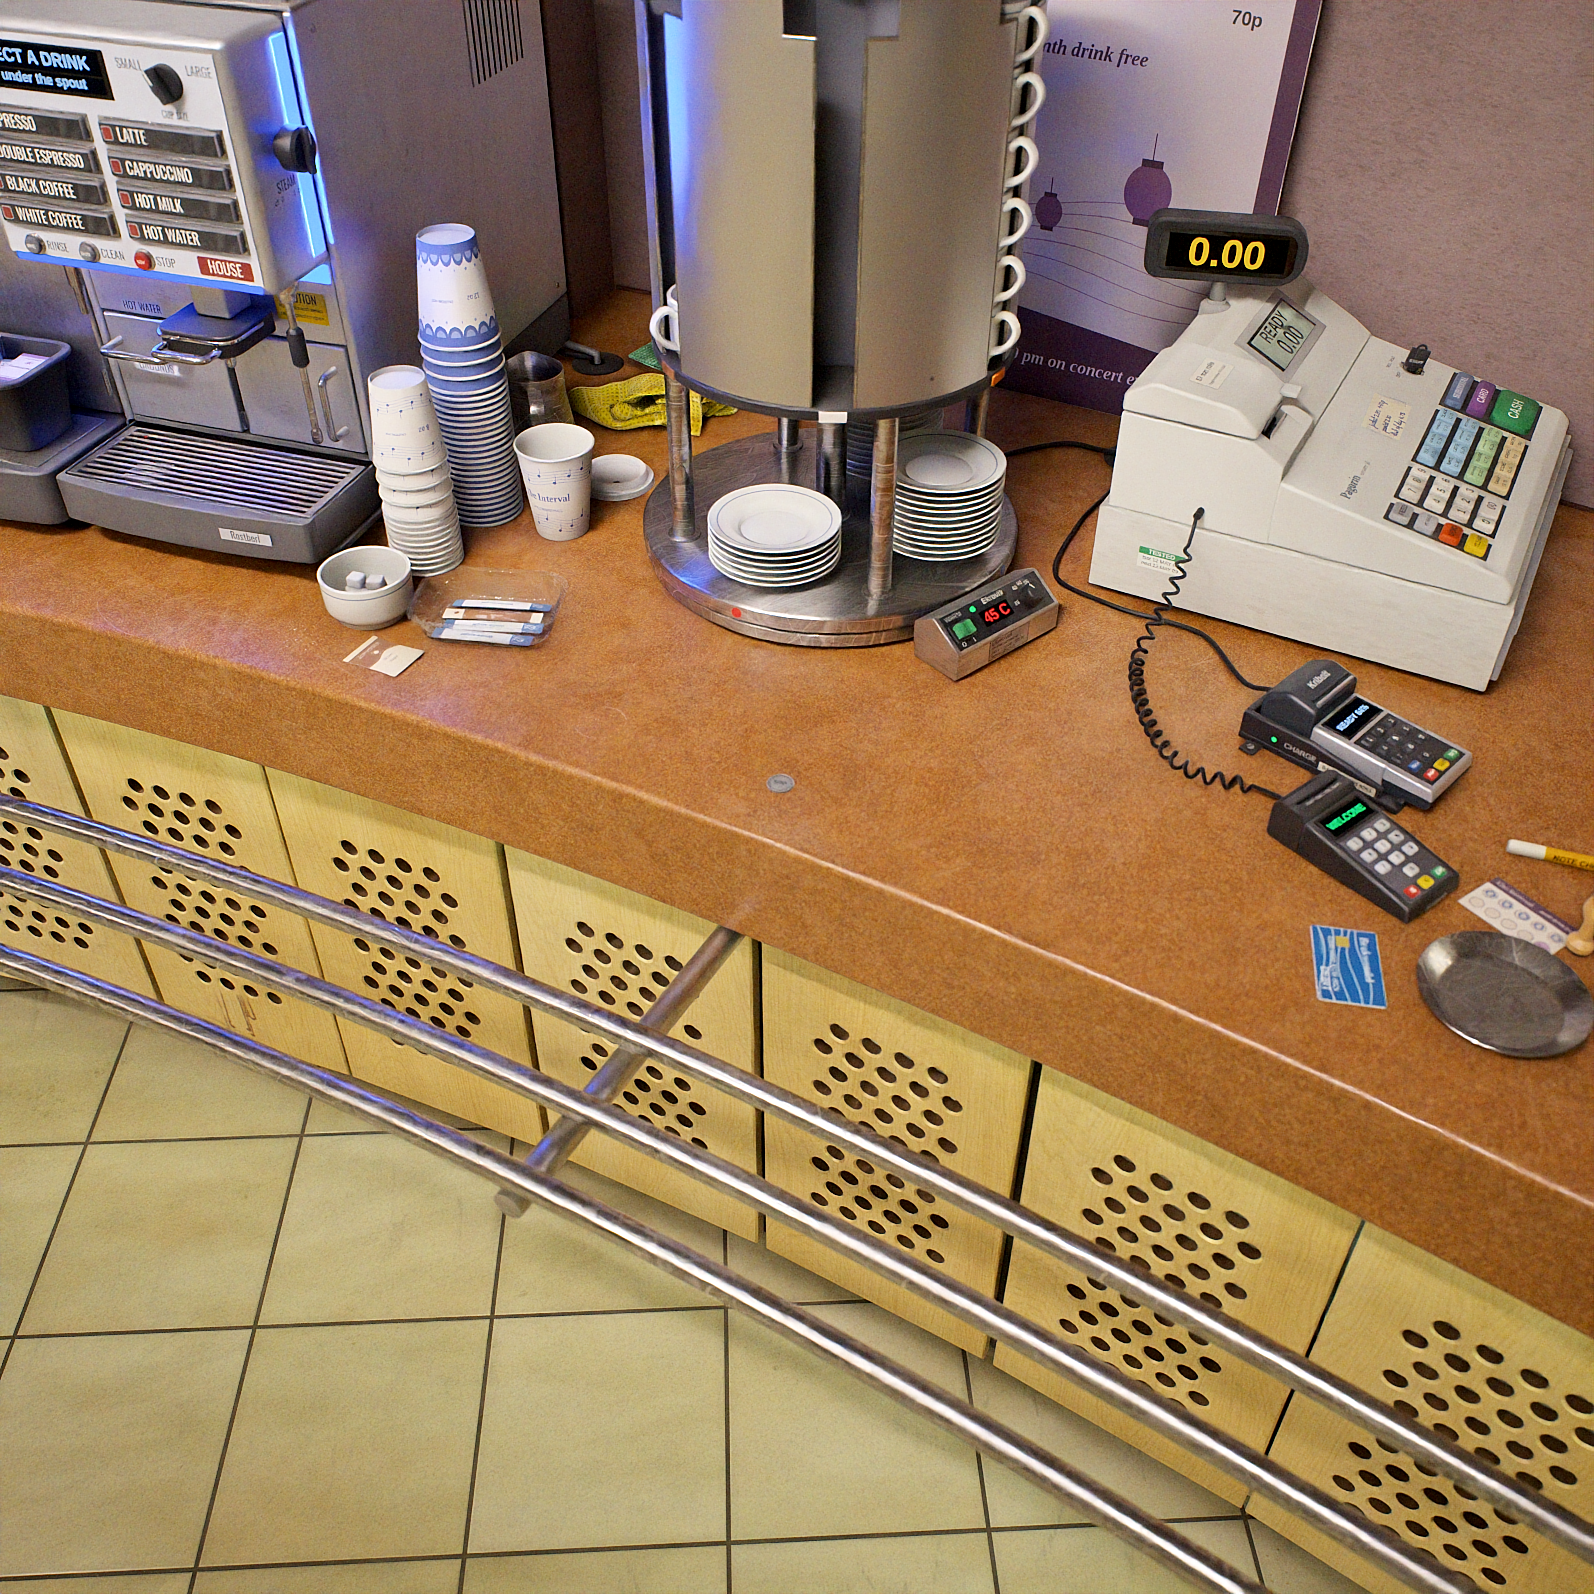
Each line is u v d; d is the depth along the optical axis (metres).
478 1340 1.948
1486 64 1.650
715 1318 1.975
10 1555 1.740
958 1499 1.801
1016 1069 1.481
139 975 2.156
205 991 2.123
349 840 1.789
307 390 1.607
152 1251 2.041
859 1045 1.587
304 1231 2.067
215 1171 2.138
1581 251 1.699
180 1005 2.170
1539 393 1.805
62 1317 1.966
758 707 1.527
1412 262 1.801
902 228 1.341
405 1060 2.043
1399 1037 1.209
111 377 1.759
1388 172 1.760
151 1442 1.842
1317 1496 1.039
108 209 1.490
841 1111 1.703
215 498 1.659
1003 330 1.537
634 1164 1.954
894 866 1.353
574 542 1.762
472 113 1.757
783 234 1.343
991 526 1.619
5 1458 1.825
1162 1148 1.427
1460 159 1.714
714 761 1.461
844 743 1.485
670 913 1.613
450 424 1.701
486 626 1.615
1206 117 1.773
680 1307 1.987
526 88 1.865
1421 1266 1.317
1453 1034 1.212
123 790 1.894
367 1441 1.846
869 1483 1.814
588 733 1.492
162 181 1.442
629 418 1.953
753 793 1.426
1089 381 2.011
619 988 1.745
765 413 1.455
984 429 1.702
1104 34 1.777
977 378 1.488
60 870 2.050
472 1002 1.893
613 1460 1.832
